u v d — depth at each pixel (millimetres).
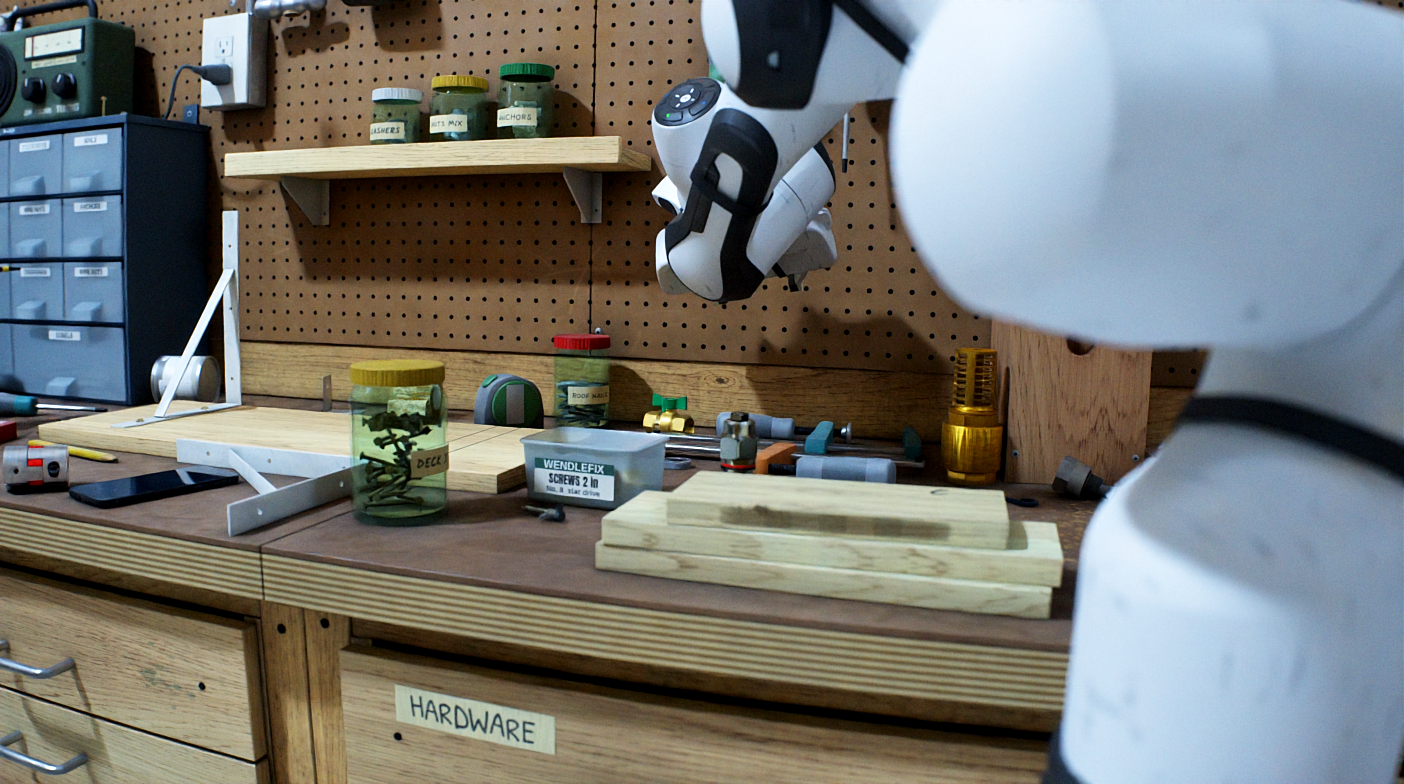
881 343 1211
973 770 613
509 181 1327
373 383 775
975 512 639
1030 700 573
